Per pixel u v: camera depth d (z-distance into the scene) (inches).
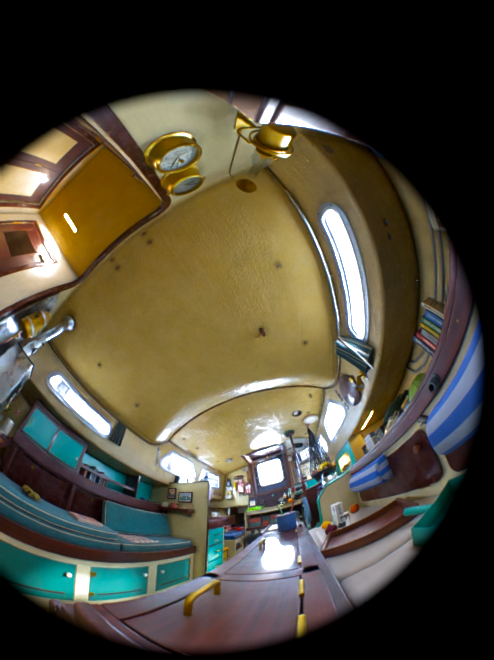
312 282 21.26
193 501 45.23
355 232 6.01
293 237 16.40
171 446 66.56
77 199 10.51
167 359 41.45
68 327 29.53
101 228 19.00
